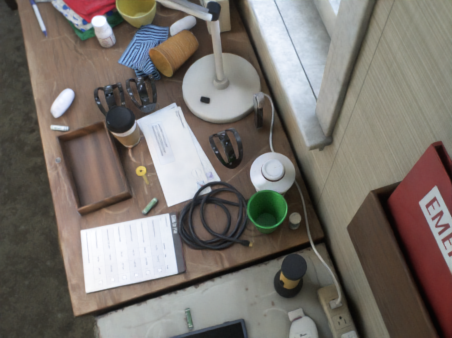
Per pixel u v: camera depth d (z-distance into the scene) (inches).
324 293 38.91
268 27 35.35
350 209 33.14
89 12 45.98
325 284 40.44
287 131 45.77
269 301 39.78
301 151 42.51
